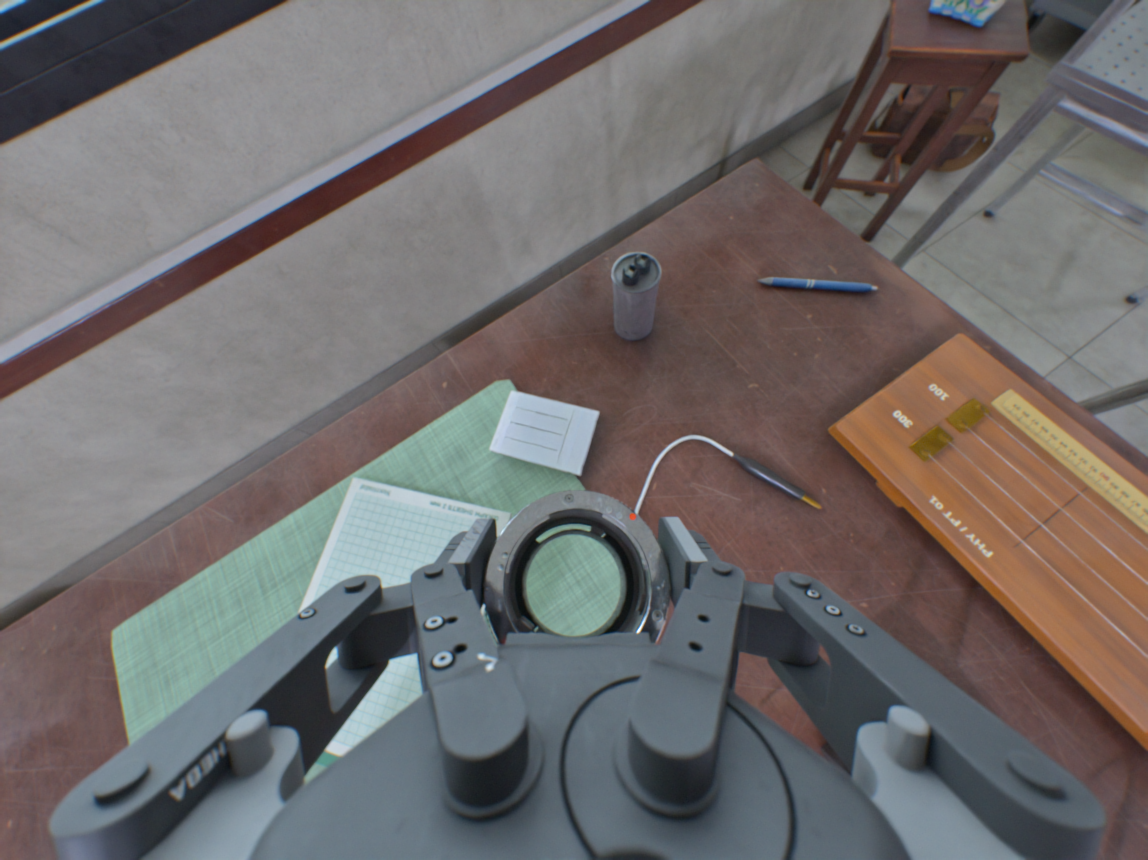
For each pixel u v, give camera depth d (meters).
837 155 1.291
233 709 0.063
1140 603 0.334
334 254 1.038
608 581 0.413
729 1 1.111
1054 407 0.393
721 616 0.079
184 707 0.064
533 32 0.902
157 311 0.911
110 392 0.990
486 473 0.466
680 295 0.520
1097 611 0.335
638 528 0.135
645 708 0.055
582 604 0.409
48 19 0.587
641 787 0.051
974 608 0.372
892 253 1.517
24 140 0.625
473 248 1.273
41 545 1.224
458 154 1.018
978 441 0.390
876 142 1.437
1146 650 0.323
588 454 0.462
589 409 0.471
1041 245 1.460
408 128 0.896
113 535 1.356
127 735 0.416
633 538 0.134
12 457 0.979
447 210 1.121
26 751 0.422
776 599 0.099
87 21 0.573
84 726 0.424
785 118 1.654
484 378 0.511
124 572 0.477
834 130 1.431
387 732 0.060
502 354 0.520
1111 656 0.325
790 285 0.500
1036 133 1.627
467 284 1.377
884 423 0.406
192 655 0.435
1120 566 0.344
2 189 0.650
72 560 1.339
